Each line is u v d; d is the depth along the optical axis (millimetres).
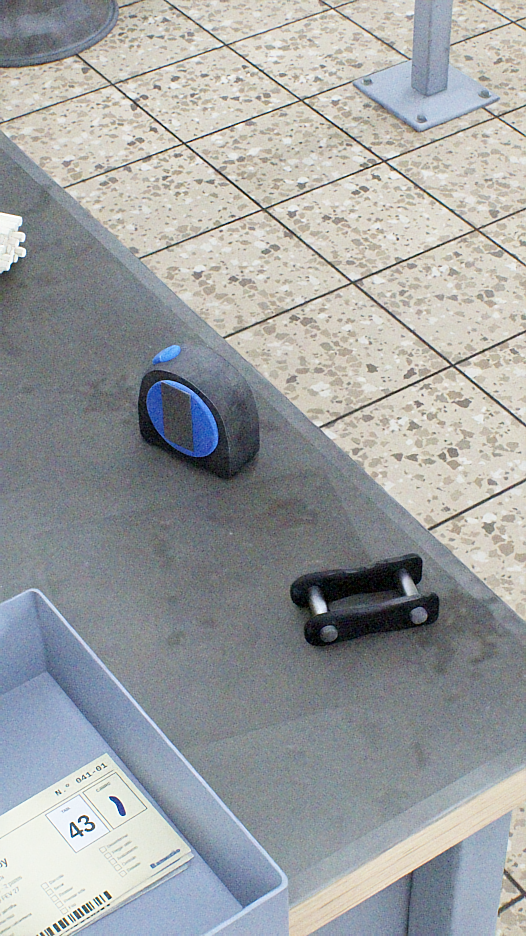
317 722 873
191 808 786
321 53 3152
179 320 1125
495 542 2197
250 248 2693
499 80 3067
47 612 847
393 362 2474
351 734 866
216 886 796
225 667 901
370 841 818
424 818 827
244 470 1015
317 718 875
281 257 2674
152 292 1149
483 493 2266
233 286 2619
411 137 2929
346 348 2501
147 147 2921
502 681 890
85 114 3006
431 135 2933
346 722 872
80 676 846
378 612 903
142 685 893
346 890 818
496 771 847
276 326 2543
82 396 1069
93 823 818
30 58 3135
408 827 824
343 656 905
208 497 999
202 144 2925
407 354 2488
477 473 2295
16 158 1277
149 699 886
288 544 968
